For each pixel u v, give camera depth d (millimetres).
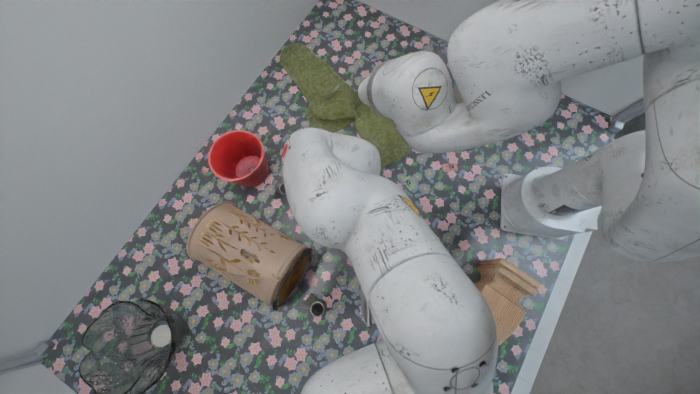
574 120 668
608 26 190
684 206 207
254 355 548
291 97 698
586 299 1352
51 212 441
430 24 717
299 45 730
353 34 744
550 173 555
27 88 343
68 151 418
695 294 1349
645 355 1286
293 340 554
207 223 494
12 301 459
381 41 737
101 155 465
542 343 548
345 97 645
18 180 382
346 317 564
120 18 390
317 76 696
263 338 556
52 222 451
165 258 600
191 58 520
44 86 356
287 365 543
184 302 576
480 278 579
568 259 588
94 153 453
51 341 558
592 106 673
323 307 516
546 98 255
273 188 637
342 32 747
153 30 436
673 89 213
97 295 583
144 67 453
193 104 578
